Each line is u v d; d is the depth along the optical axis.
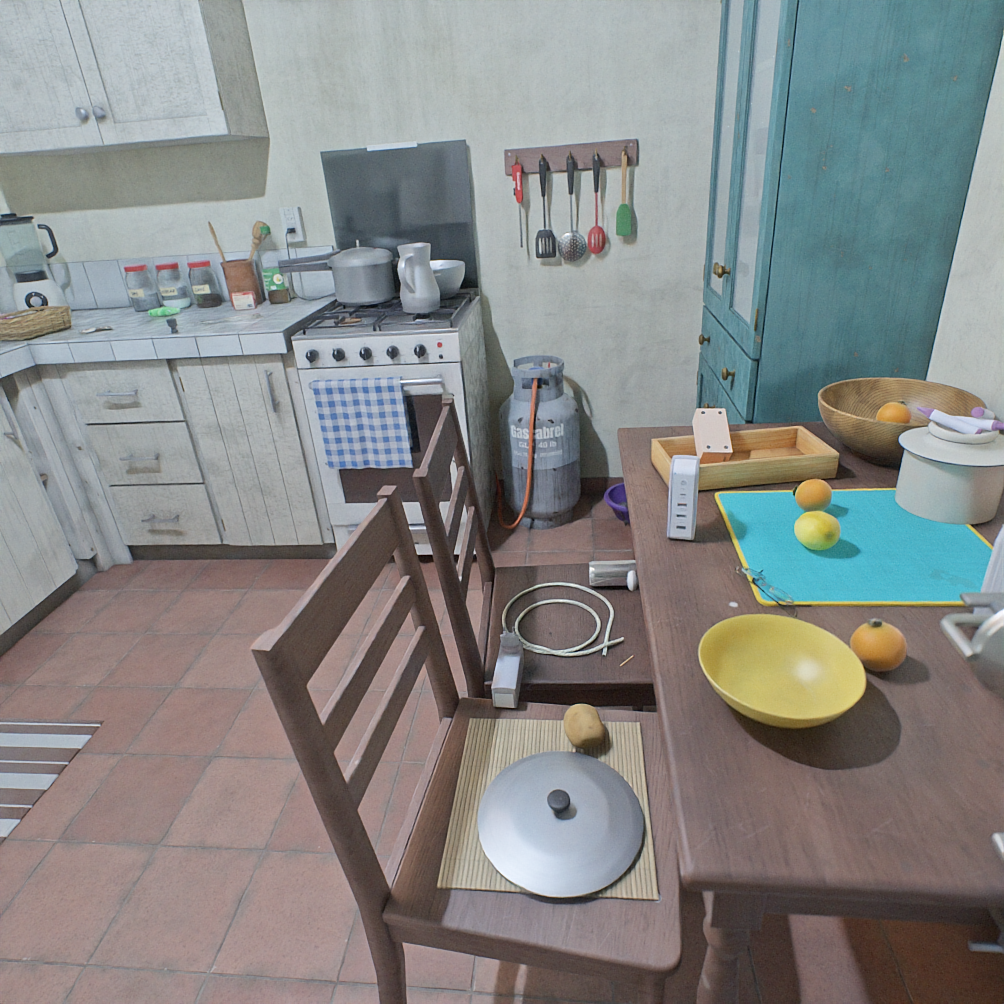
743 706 0.689
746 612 0.906
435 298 2.140
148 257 2.638
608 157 2.309
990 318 1.290
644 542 1.088
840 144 1.340
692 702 0.766
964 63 1.262
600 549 2.501
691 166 2.312
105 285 2.703
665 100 2.233
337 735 0.825
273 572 2.522
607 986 1.187
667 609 0.925
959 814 0.619
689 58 2.174
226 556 2.624
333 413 2.149
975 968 1.173
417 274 2.095
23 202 2.598
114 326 2.365
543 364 2.680
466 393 2.192
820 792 0.650
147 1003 1.218
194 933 1.325
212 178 2.488
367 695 1.890
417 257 2.074
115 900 1.399
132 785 1.666
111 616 2.338
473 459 2.307
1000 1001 1.127
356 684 0.880
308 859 1.449
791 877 0.578
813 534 0.989
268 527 2.482
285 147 2.415
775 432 1.342
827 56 1.278
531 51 2.209
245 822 1.545
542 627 1.388
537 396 2.441
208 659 2.086
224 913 1.356
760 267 1.465
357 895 0.874
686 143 2.283
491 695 1.279
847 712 0.737
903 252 1.416
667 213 2.386
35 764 1.744
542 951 0.831
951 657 0.802
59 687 2.019
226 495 2.437
